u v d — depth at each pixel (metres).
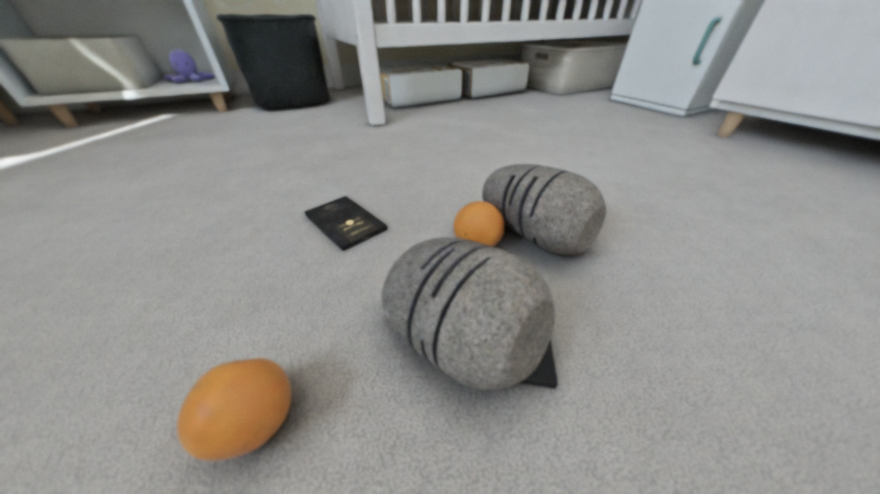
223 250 0.420
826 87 0.587
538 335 0.219
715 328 0.311
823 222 0.466
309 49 0.977
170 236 0.448
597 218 0.357
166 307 0.339
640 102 1.035
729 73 0.704
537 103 1.100
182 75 0.978
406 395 0.258
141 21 0.987
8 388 0.267
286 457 0.223
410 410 0.248
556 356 0.287
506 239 0.436
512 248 0.419
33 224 0.476
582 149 0.724
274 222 0.476
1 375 0.277
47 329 0.317
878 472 0.215
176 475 0.215
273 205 0.519
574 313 0.328
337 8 0.910
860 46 0.542
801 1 0.586
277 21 0.890
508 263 0.225
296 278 0.374
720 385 0.264
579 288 0.358
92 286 0.366
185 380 0.271
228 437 0.188
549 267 0.387
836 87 0.577
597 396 0.257
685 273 0.377
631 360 0.283
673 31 0.897
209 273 0.383
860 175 0.596
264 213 0.498
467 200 0.529
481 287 0.208
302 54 0.967
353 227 0.448
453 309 0.211
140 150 0.735
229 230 0.459
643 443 0.229
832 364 0.280
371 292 0.354
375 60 0.789
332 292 0.355
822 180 0.580
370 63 0.788
